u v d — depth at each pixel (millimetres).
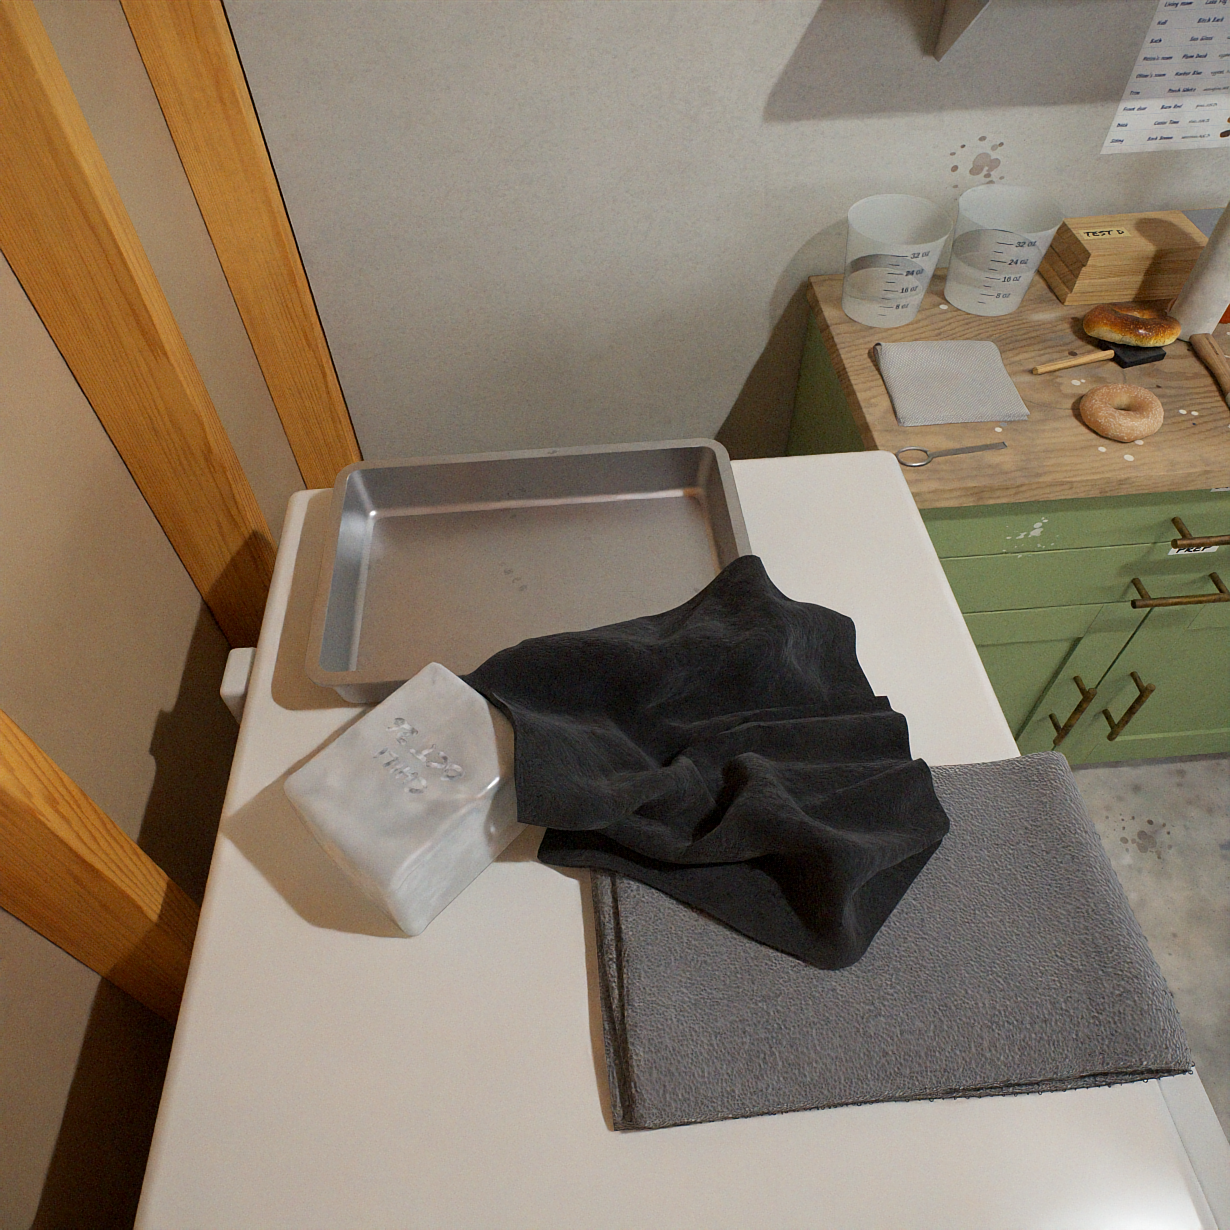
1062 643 1249
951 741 645
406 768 544
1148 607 1111
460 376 1323
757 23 995
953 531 1041
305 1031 532
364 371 1304
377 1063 520
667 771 559
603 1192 478
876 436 1012
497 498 801
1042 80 1064
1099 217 1163
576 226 1160
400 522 794
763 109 1066
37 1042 652
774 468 831
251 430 1186
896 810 569
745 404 1403
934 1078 494
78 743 732
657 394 1375
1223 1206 477
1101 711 1386
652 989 520
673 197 1140
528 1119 500
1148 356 1076
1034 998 513
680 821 572
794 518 789
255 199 1058
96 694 764
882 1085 493
